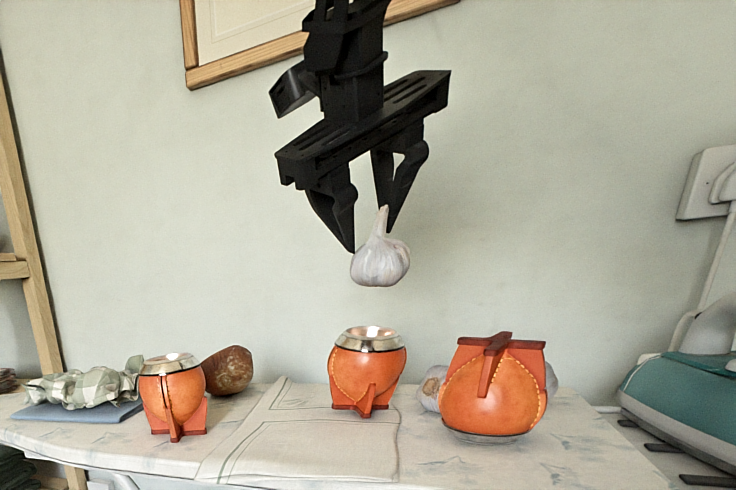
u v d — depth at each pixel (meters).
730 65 0.574
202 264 0.992
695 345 0.495
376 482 0.423
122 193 1.012
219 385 0.725
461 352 0.477
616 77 0.620
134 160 0.970
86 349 1.236
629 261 0.685
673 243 0.657
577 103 0.646
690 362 0.476
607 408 0.582
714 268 0.615
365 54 0.331
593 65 0.625
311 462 0.467
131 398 0.728
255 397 0.735
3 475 1.265
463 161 0.727
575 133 0.659
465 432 0.466
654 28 0.589
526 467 0.413
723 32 0.566
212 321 1.034
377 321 0.877
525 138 0.684
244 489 0.502
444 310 0.819
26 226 1.108
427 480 0.410
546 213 0.706
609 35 0.609
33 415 0.746
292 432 0.559
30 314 1.191
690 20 0.574
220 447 0.540
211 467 0.491
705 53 0.579
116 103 0.940
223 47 0.807
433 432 0.515
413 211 0.783
